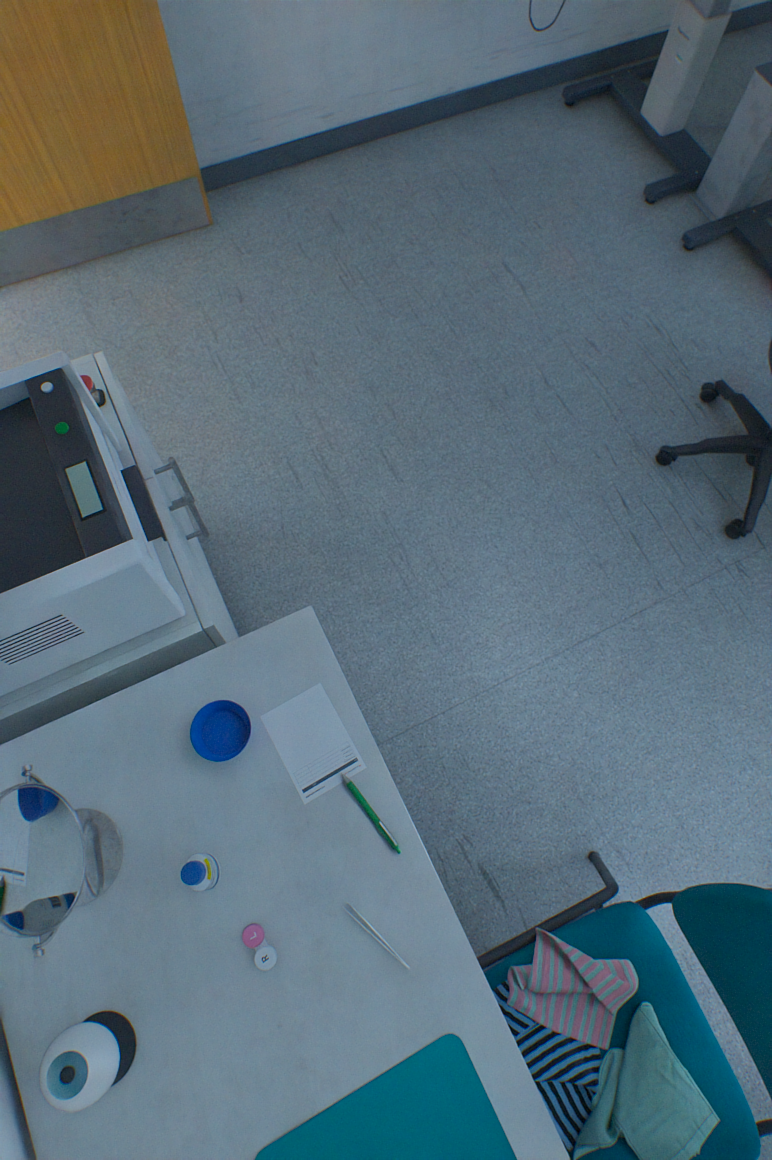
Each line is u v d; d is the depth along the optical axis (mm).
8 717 1096
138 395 2164
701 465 2150
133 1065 921
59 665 1094
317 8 2138
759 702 1880
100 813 1031
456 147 2629
